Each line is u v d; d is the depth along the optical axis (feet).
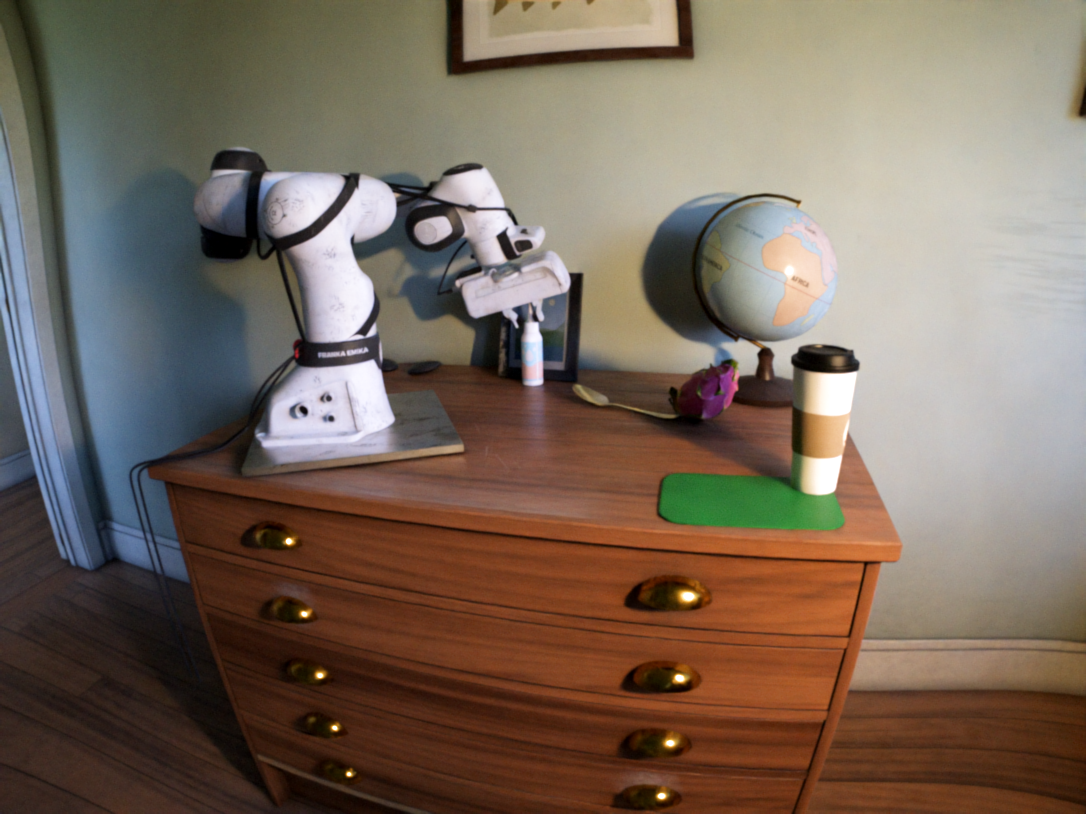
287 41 4.434
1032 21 3.042
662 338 4.353
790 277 3.175
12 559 6.589
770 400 3.500
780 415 3.367
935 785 3.496
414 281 4.727
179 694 4.666
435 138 4.372
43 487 6.376
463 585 2.561
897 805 3.402
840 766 3.851
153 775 3.735
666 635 2.375
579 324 4.116
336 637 2.870
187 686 4.786
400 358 4.938
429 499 2.487
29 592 5.904
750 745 2.428
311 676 2.927
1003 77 3.174
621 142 4.048
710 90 3.787
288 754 3.349
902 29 3.279
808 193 3.809
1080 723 3.823
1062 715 3.904
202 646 5.385
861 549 2.005
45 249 5.687
